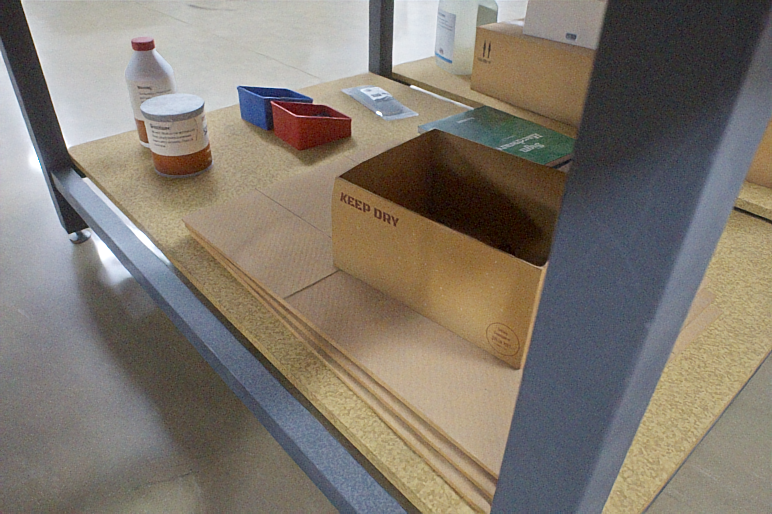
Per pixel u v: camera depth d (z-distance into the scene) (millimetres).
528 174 781
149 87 1099
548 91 1339
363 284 770
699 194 190
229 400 895
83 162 1117
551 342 265
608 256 225
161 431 844
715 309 778
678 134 187
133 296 1098
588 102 206
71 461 798
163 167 1062
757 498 774
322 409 645
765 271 867
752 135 200
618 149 204
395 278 723
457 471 564
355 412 630
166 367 949
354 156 1104
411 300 720
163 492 763
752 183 1110
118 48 2478
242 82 2138
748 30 161
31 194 1413
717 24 166
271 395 673
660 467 580
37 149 1111
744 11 160
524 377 289
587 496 296
